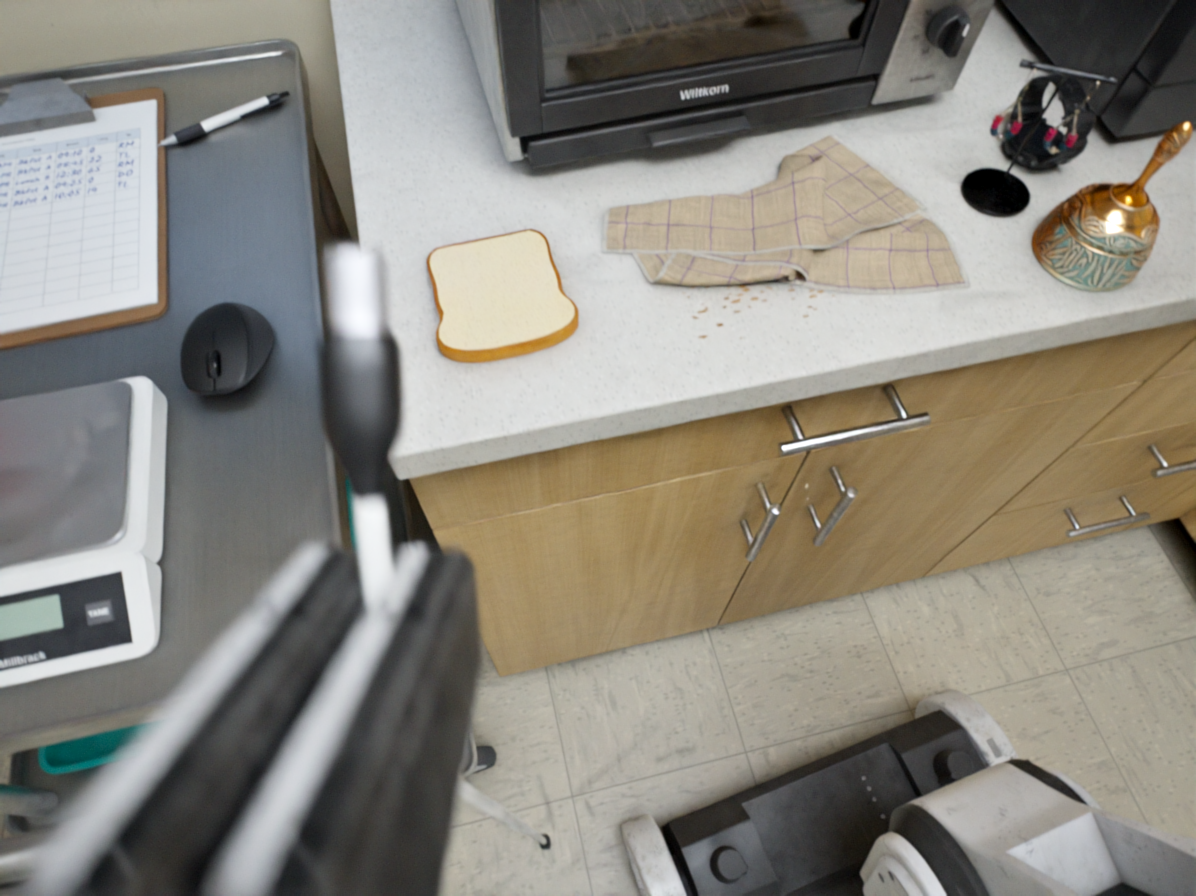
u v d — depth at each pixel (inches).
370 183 26.21
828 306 23.75
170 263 27.28
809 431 28.28
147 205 28.28
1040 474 39.21
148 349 25.48
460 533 28.91
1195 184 26.42
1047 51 28.81
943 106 28.30
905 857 26.24
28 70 33.04
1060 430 34.30
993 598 56.48
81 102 30.43
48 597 20.30
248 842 2.09
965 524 43.94
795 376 22.55
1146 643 54.95
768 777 50.53
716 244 24.69
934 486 36.92
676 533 34.28
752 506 33.57
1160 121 26.46
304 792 2.27
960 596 56.54
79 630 20.28
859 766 43.78
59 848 2.06
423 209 25.63
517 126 23.84
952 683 53.52
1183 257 24.81
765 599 48.15
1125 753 51.38
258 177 29.38
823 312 23.64
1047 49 28.79
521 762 50.88
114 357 25.31
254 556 22.01
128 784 2.29
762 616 55.73
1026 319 23.55
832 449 30.21
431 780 2.91
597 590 38.72
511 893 47.27
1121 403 33.25
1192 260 24.75
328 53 35.42
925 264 24.53
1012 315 23.63
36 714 19.89
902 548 45.26
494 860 48.12
